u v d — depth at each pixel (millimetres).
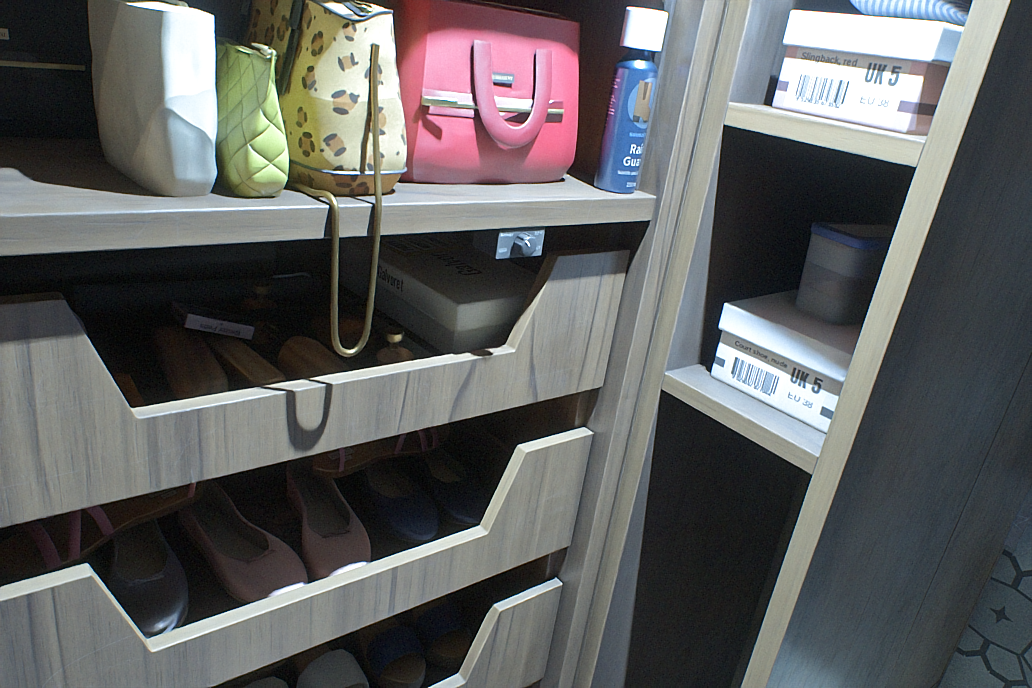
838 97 810
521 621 1136
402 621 1279
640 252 950
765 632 926
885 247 910
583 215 855
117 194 604
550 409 1105
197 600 903
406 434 1149
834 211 1099
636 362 1005
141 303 897
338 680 1075
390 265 988
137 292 895
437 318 922
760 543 1396
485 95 780
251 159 630
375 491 1094
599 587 1159
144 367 859
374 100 671
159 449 679
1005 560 1469
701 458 1143
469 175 821
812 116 828
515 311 948
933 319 805
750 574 1423
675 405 1044
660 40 844
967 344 898
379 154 681
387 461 1187
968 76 669
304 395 750
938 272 766
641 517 1104
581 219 856
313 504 1084
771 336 920
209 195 640
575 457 1059
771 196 989
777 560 1454
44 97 737
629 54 856
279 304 1012
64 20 727
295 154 693
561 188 883
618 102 865
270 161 639
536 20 808
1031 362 1088
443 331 924
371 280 711
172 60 572
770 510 1366
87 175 646
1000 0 643
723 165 904
